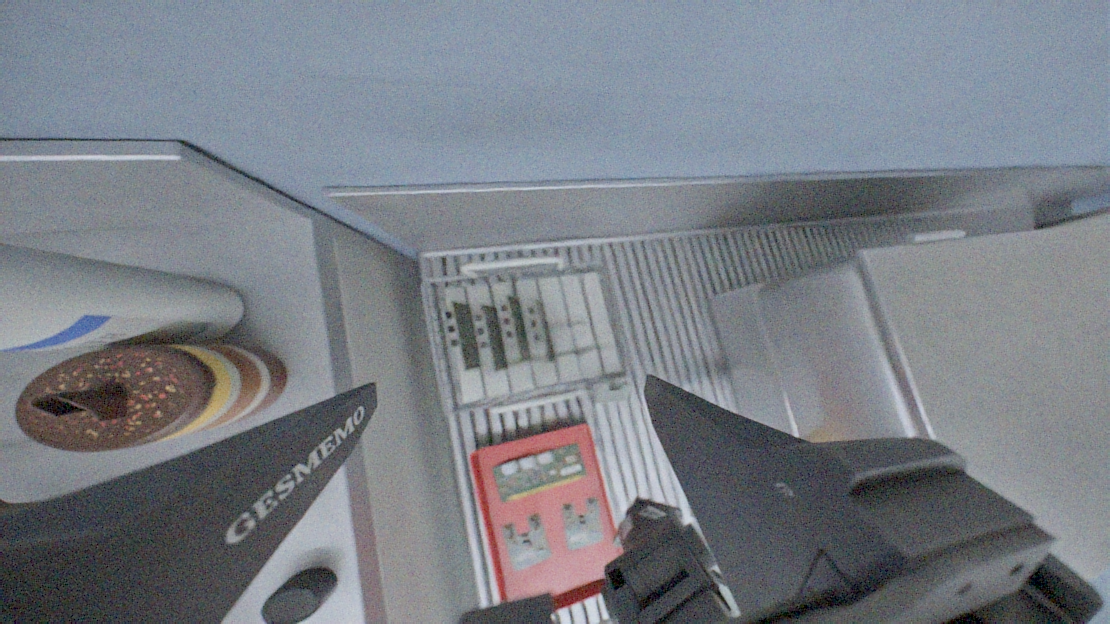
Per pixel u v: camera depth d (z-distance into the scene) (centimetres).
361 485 32.0
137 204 26.5
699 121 30.5
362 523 31.0
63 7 14.6
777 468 6.8
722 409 9.7
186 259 30.4
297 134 24.2
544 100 24.8
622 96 25.7
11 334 18.6
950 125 39.2
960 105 35.1
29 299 18.5
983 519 5.4
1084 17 25.2
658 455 52.7
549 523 46.7
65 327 20.3
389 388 40.4
